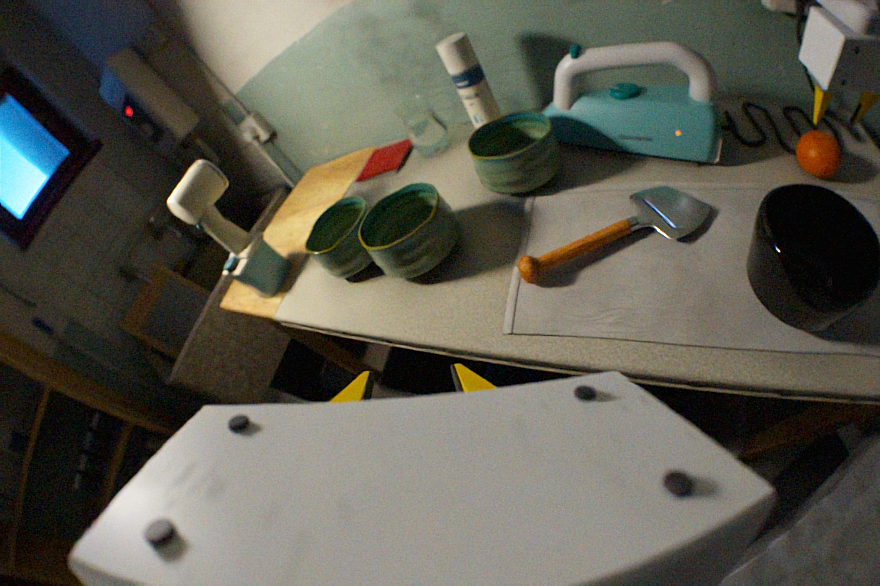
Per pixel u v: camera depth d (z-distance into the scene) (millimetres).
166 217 1050
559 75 343
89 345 830
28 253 585
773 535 219
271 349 1014
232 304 673
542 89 498
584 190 375
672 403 864
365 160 719
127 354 973
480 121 491
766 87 295
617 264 308
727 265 249
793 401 685
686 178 316
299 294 546
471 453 62
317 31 487
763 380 192
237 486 51
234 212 1214
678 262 276
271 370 1018
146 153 933
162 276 1004
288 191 1013
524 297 339
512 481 53
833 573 134
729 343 220
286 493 50
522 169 368
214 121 776
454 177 513
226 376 870
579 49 311
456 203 474
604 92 347
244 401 930
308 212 713
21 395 565
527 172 371
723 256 254
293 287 568
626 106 324
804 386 169
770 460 570
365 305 449
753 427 731
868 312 148
